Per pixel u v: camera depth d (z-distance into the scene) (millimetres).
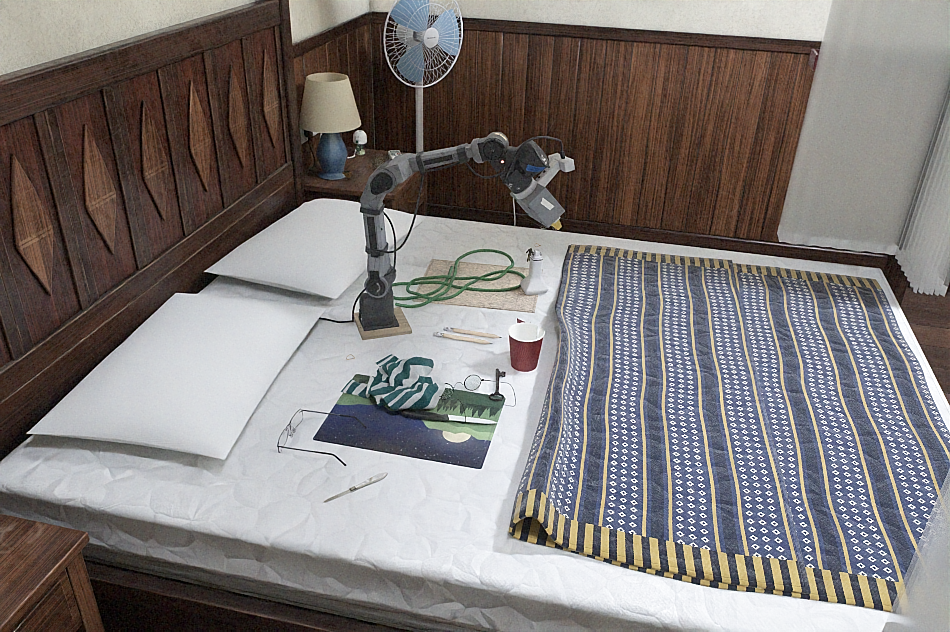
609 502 1517
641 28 3331
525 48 3474
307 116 2834
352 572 1427
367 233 1955
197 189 2242
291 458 1623
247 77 2415
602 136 3579
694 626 1287
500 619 1406
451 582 1371
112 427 1578
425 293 2260
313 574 1462
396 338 2048
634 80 3433
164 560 1545
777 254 3641
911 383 1918
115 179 1888
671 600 1330
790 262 2520
